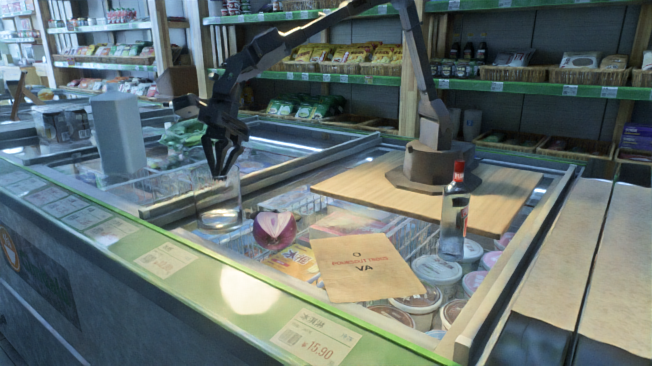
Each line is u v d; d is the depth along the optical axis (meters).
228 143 0.716
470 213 0.755
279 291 0.496
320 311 0.458
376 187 0.896
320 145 1.427
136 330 0.694
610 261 0.552
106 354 0.827
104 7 4.982
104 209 0.750
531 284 0.500
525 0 1.875
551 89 1.903
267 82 3.636
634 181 0.862
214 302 0.488
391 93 2.919
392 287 0.548
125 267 0.579
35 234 0.915
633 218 0.684
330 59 2.875
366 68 2.487
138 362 0.728
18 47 6.863
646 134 1.951
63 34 5.279
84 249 0.660
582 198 0.775
